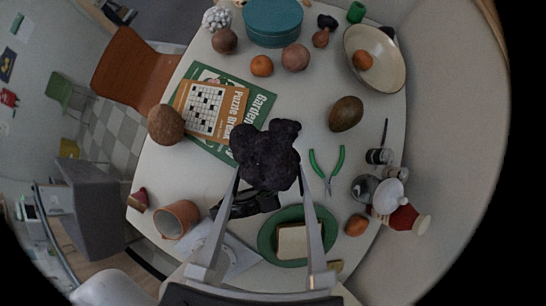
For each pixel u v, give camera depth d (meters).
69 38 1.098
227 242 0.259
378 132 0.292
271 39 0.383
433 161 0.141
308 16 0.444
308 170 0.303
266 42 0.400
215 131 0.363
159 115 0.282
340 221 0.240
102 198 0.596
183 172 0.348
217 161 0.346
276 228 0.249
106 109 1.449
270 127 0.325
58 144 1.113
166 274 0.689
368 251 0.183
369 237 0.194
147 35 1.714
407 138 0.271
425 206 0.104
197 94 0.405
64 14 0.869
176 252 0.264
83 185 0.487
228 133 0.356
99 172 0.780
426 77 0.224
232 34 0.387
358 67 0.340
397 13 0.327
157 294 0.371
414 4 0.240
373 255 0.155
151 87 0.810
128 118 1.327
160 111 0.284
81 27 1.235
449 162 0.088
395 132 0.277
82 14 1.163
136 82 0.742
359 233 0.185
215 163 0.345
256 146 0.107
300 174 0.117
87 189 0.505
